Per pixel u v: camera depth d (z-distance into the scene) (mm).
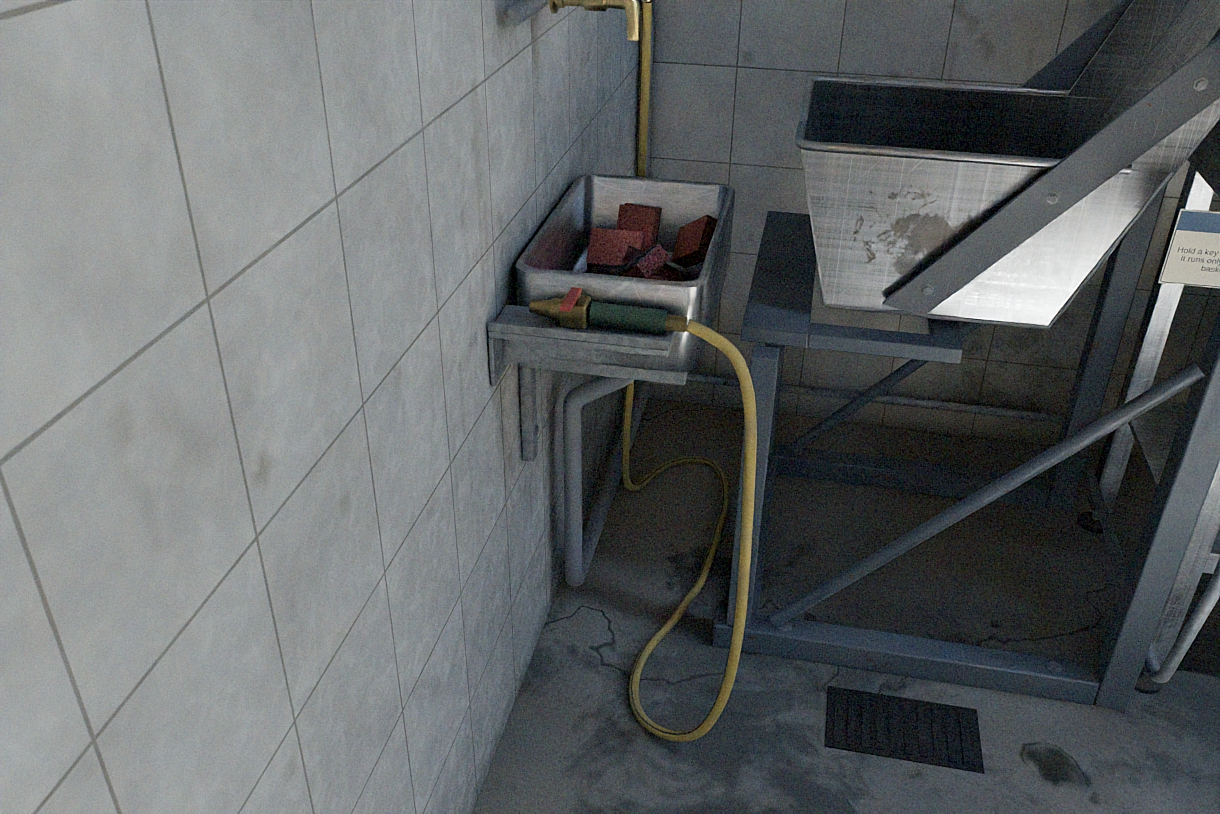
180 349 669
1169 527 1519
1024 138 1753
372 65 900
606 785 1569
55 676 587
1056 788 1574
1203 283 1331
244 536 777
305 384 846
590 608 1902
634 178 1671
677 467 2293
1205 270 1322
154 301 636
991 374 2329
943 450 2364
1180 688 1751
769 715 1690
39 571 564
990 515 2157
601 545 2058
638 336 1306
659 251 1470
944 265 1485
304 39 779
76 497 587
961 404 2325
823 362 2399
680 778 1581
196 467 703
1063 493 2148
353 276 911
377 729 1099
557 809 1531
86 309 577
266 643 831
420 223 1052
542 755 1615
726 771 1594
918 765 1608
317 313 852
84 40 551
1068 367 2283
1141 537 1584
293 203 792
